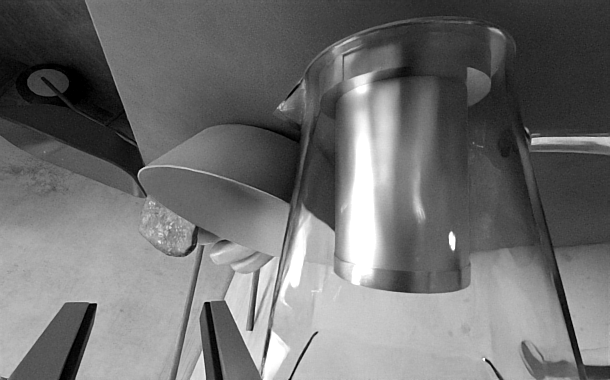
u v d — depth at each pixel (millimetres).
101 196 1983
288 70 163
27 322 1649
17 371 54
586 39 105
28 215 1794
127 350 1790
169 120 261
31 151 1809
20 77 1668
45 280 1734
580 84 120
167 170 247
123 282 1886
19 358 1593
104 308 1807
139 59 197
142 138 318
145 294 1915
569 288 246
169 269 2014
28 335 1634
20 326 1632
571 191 179
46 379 54
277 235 333
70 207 1893
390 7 117
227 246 385
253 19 141
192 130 264
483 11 108
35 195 1838
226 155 174
